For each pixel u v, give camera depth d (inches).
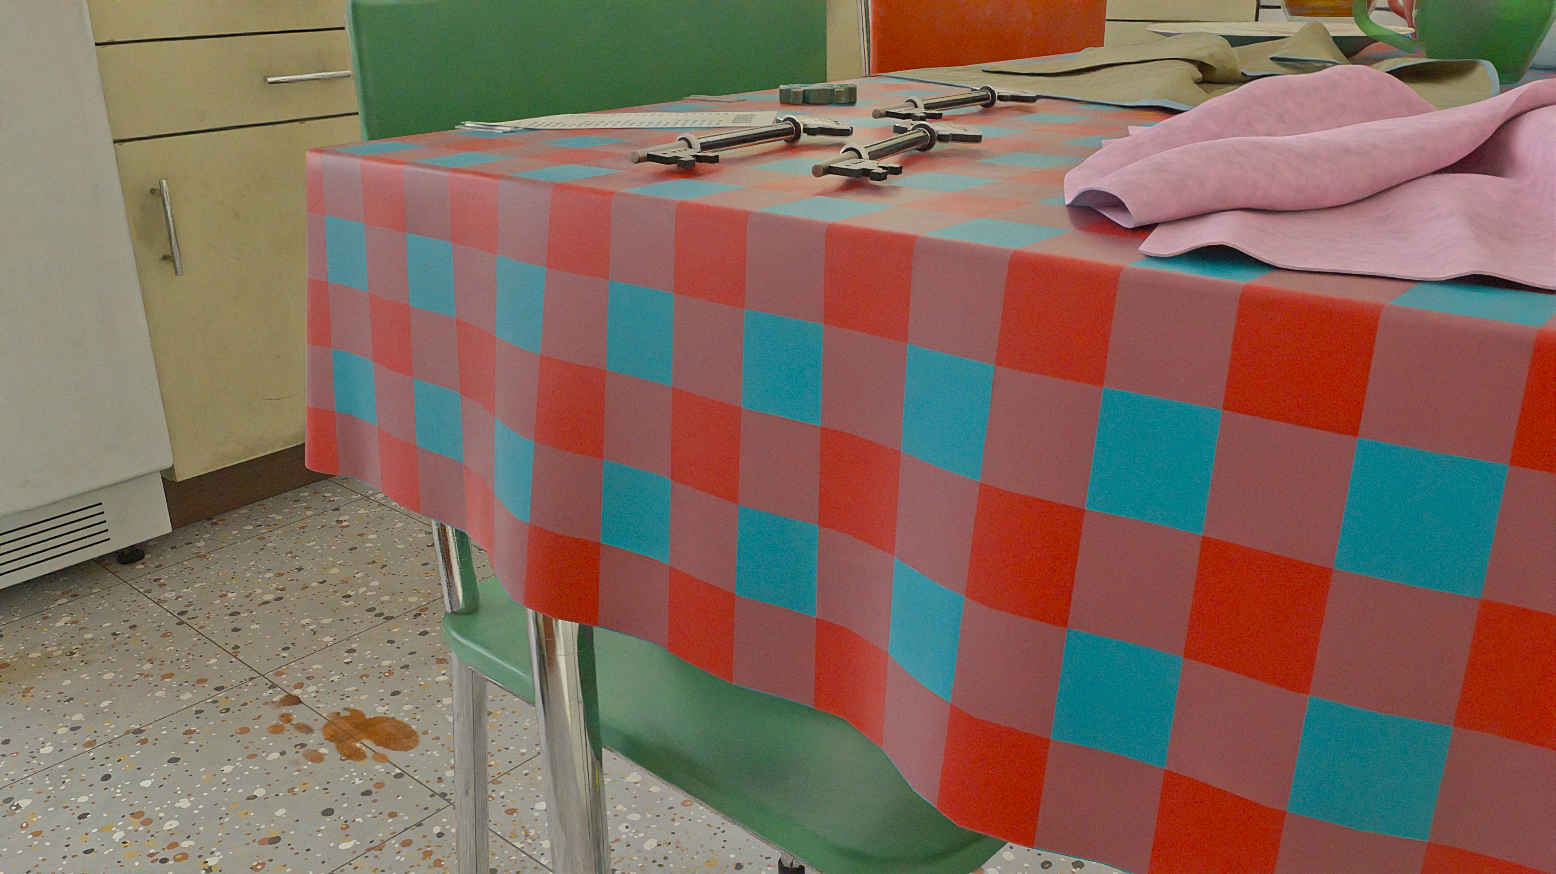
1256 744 11.75
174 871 48.31
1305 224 13.36
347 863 48.69
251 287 75.88
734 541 16.00
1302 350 10.88
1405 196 13.63
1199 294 11.40
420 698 59.74
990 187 16.13
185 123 70.75
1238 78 28.11
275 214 76.02
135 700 59.84
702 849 49.22
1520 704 10.42
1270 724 11.62
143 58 68.25
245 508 81.26
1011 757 13.29
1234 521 11.55
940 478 13.57
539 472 17.77
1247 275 11.50
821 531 15.22
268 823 51.04
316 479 85.16
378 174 19.67
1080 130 21.34
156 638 65.45
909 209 14.78
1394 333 10.37
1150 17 83.88
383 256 20.03
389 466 21.19
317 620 67.07
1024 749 13.20
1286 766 11.59
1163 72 26.58
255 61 73.00
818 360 14.60
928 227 13.77
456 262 18.81
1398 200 13.66
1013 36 43.34
